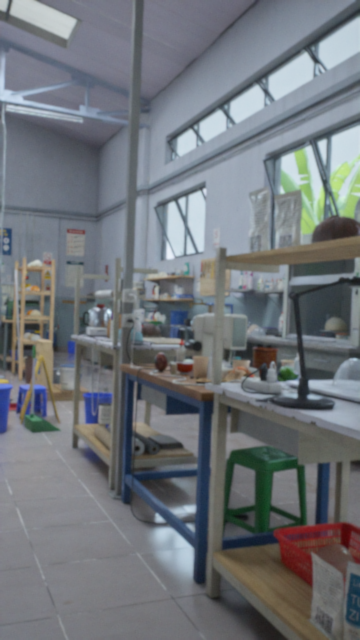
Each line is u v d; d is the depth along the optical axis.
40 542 2.702
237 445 4.809
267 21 6.769
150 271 3.566
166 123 9.725
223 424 2.226
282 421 1.815
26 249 13.223
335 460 1.856
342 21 5.491
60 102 11.604
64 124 12.784
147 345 3.600
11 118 13.057
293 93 6.222
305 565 1.992
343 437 1.543
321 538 2.236
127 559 2.556
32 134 13.237
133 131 3.360
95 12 8.099
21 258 13.229
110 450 3.538
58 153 13.465
